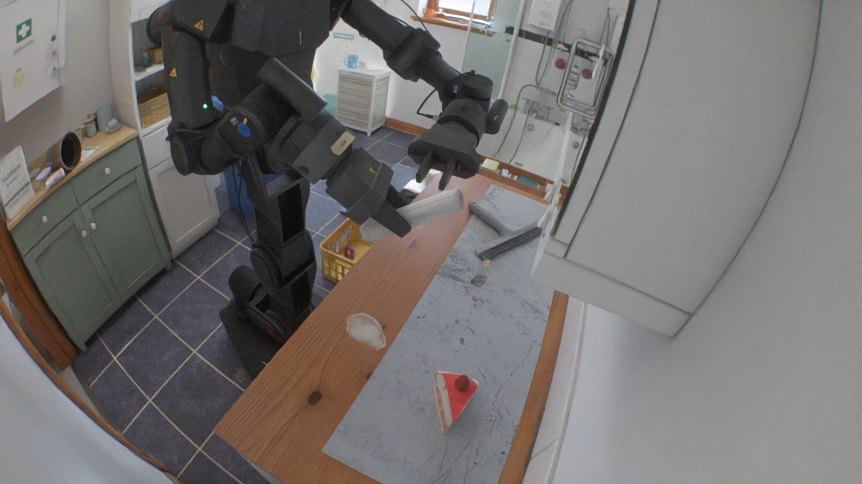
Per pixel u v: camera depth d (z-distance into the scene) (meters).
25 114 0.684
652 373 0.276
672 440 0.189
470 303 0.727
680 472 0.156
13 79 0.465
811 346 0.084
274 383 0.530
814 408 0.062
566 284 0.285
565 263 0.274
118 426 0.983
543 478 0.384
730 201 0.182
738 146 0.161
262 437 0.455
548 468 0.388
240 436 0.446
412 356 0.614
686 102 0.167
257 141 0.415
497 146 2.885
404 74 0.827
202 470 0.996
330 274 1.829
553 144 2.705
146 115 1.276
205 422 1.155
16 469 0.078
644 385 0.280
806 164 0.113
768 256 0.153
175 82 0.492
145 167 1.364
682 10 0.134
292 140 0.421
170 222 1.624
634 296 0.261
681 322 0.251
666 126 0.183
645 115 0.187
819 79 0.082
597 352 0.461
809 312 0.094
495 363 0.623
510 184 1.803
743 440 0.111
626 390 0.314
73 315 1.067
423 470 0.459
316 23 0.658
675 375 0.232
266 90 0.405
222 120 0.411
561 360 0.604
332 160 0.439
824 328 0.076
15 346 0.286
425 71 0.785
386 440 0.489
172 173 1.533
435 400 0.551
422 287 0.744
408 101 3.248
